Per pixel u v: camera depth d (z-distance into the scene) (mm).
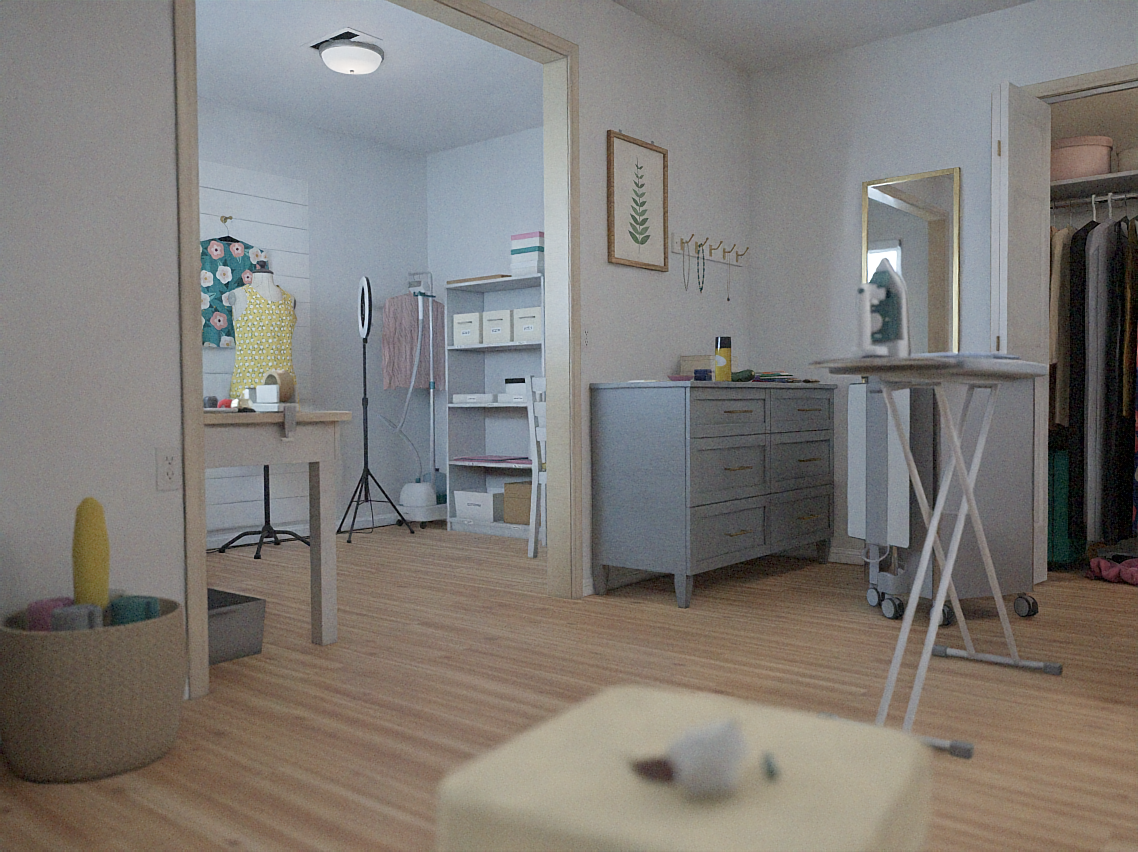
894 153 4367
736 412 3733
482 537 5548
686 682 2660
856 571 4355
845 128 4512
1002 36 4058
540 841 773
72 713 1950
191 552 2531
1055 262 4115
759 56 4587
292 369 5063
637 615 3496
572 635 3205
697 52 4447
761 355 4828
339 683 2677
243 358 4913
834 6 4011
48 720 1946
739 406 3853
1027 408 3395
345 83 4927
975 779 1967
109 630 1982
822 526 4470
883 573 3438
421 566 4581
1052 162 4354
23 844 1709
